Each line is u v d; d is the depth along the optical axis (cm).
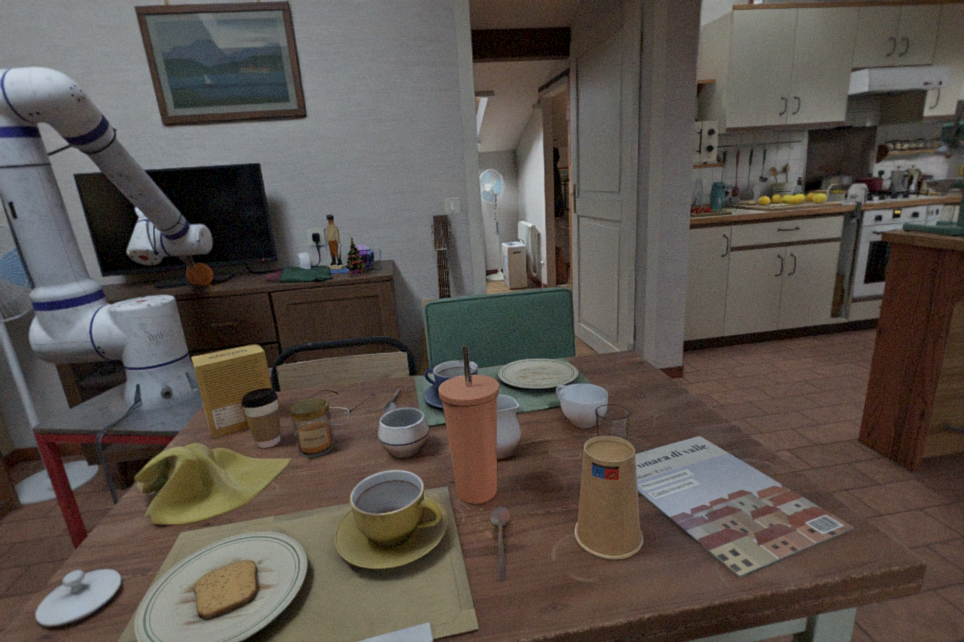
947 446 194.4
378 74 228.8
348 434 99.7
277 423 96.6
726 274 319.1
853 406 249.3
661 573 60.5
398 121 235.5
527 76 448.3
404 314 261.2
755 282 323.9
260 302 202.6
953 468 196.2
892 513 174.6
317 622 56.5
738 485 75.3
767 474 78.1
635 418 98.2
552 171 500.3
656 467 81.2
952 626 131.9
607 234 308.4
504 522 70.8
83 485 226.1
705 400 266.1
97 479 230.2
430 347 136.0
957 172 381.2
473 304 135.6
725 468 79.8
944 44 325.9
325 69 224.9
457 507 75.3
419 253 253.8
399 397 115.2
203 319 201.0
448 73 233.2
